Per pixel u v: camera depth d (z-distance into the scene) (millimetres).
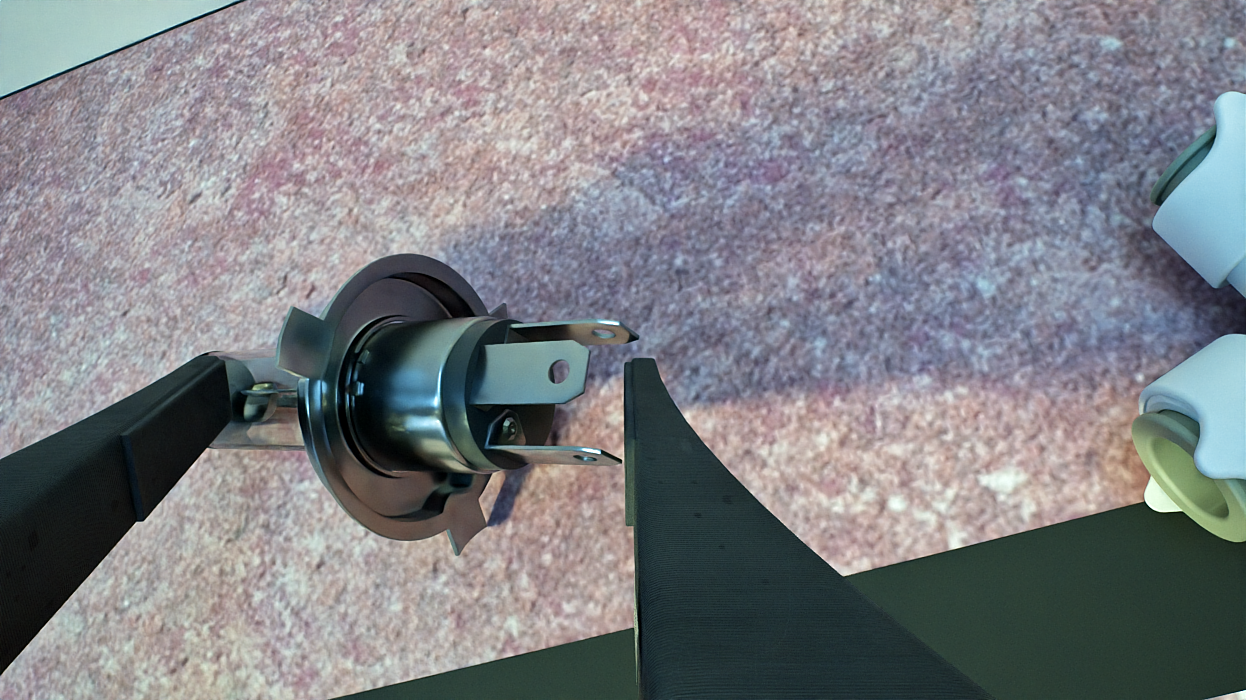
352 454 133
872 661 71
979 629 127
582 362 115
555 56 181
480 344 124
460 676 144
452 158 180
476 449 123
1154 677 120
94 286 193
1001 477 134
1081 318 138
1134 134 146
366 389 130
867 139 158
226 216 190
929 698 67
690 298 156
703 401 149
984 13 160
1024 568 129
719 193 162
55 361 189
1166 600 123
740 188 161
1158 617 122
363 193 182
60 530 102
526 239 169
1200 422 108
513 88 181
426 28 193
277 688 152
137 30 212
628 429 118
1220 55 146
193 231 191
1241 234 118
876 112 159
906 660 71
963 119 154
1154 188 129
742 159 163
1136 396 133
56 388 186
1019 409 136
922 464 137
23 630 96
